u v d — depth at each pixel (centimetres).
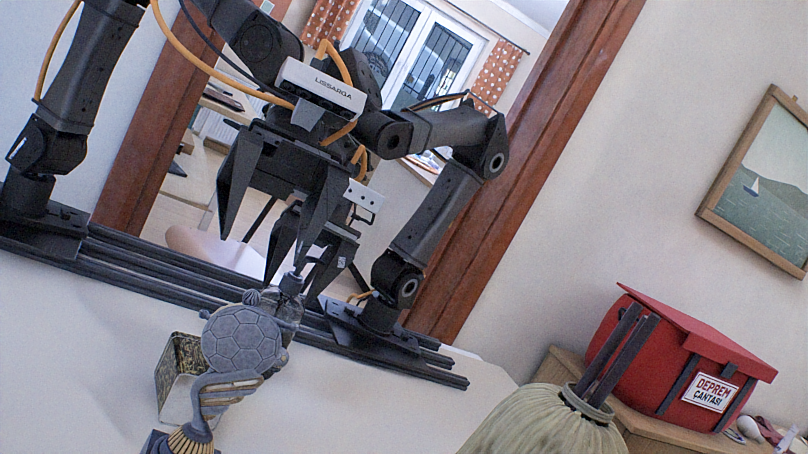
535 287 177.9
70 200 128.5
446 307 169.6
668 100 169.6
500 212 164.0
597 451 40.4
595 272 183.5
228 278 106.8
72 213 92.8
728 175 183.7
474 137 100.0
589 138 165.5
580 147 165.6
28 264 79.8
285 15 558.4
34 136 79.5
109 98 123.9
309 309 113.8
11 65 115.7
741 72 174.7
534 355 187.5
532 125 164.6
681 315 181.2
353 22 586.0
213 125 560.5
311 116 64.3
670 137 174.5
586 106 159.9
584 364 180.7
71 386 62.6
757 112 180.7
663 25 160.3
